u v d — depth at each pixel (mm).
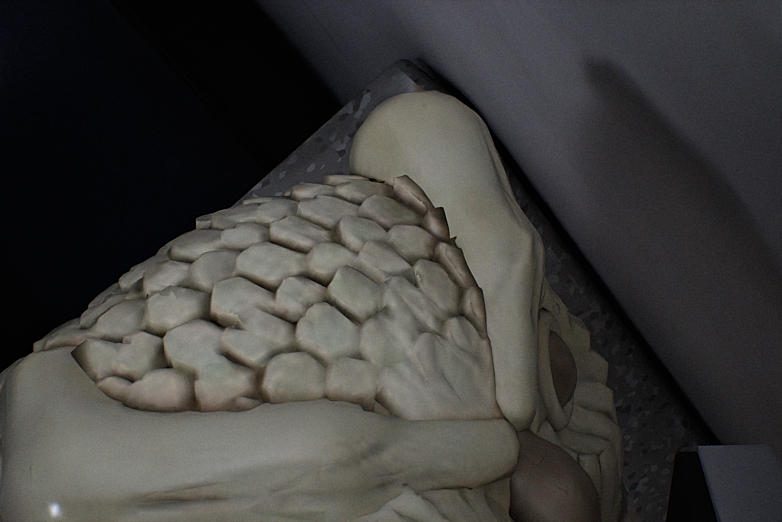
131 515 105
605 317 353
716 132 157
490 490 119
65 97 529
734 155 158
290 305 116
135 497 105
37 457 106
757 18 119
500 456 117
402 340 117
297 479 107
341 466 107
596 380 140
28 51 519
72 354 118
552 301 137
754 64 129
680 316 285
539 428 126
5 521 108
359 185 133
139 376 115
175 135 568
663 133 179
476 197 130
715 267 216
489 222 127
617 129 201
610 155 220
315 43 574
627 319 369
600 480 132
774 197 157
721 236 196
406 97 139
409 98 139
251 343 114
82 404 111
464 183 131
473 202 129
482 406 120
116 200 558
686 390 377
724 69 138
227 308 116
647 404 376
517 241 127
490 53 243
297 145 1091
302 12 513
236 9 958
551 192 309
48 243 553
